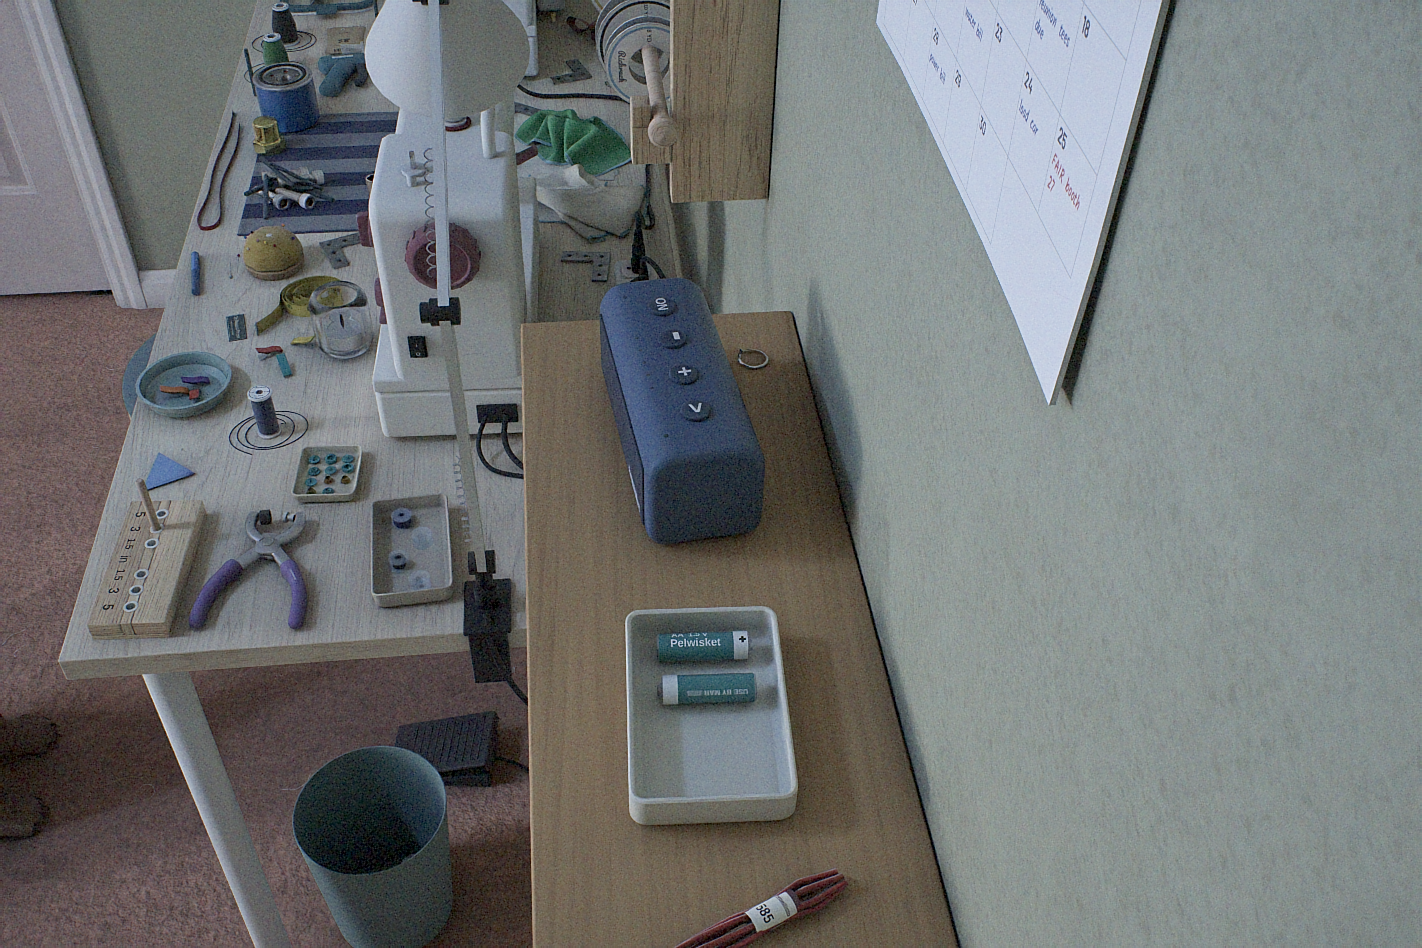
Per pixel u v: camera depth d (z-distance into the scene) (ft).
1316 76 0.930
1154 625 1.250
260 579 4.254
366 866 6.243
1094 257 1.300
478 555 3.977
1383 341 0.872
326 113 6.423
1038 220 1.448
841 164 2.503
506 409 4.645
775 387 2.930
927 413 2.004
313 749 6.741
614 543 2.578
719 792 2.167
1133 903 1.339
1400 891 0.890
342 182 5.969
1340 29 0.899
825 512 2.652
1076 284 1.346
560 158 6.119
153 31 8.118
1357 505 0.912
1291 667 1.011
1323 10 0.917
